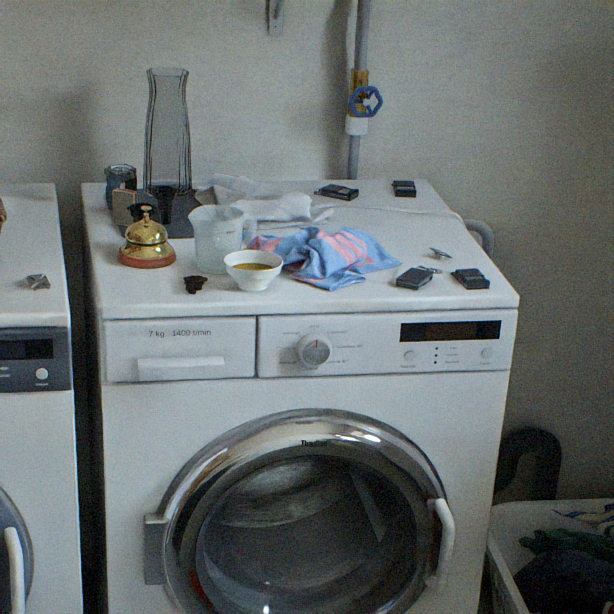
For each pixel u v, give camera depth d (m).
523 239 2.744
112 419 2.128
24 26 2.383
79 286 2.641
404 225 2.372
